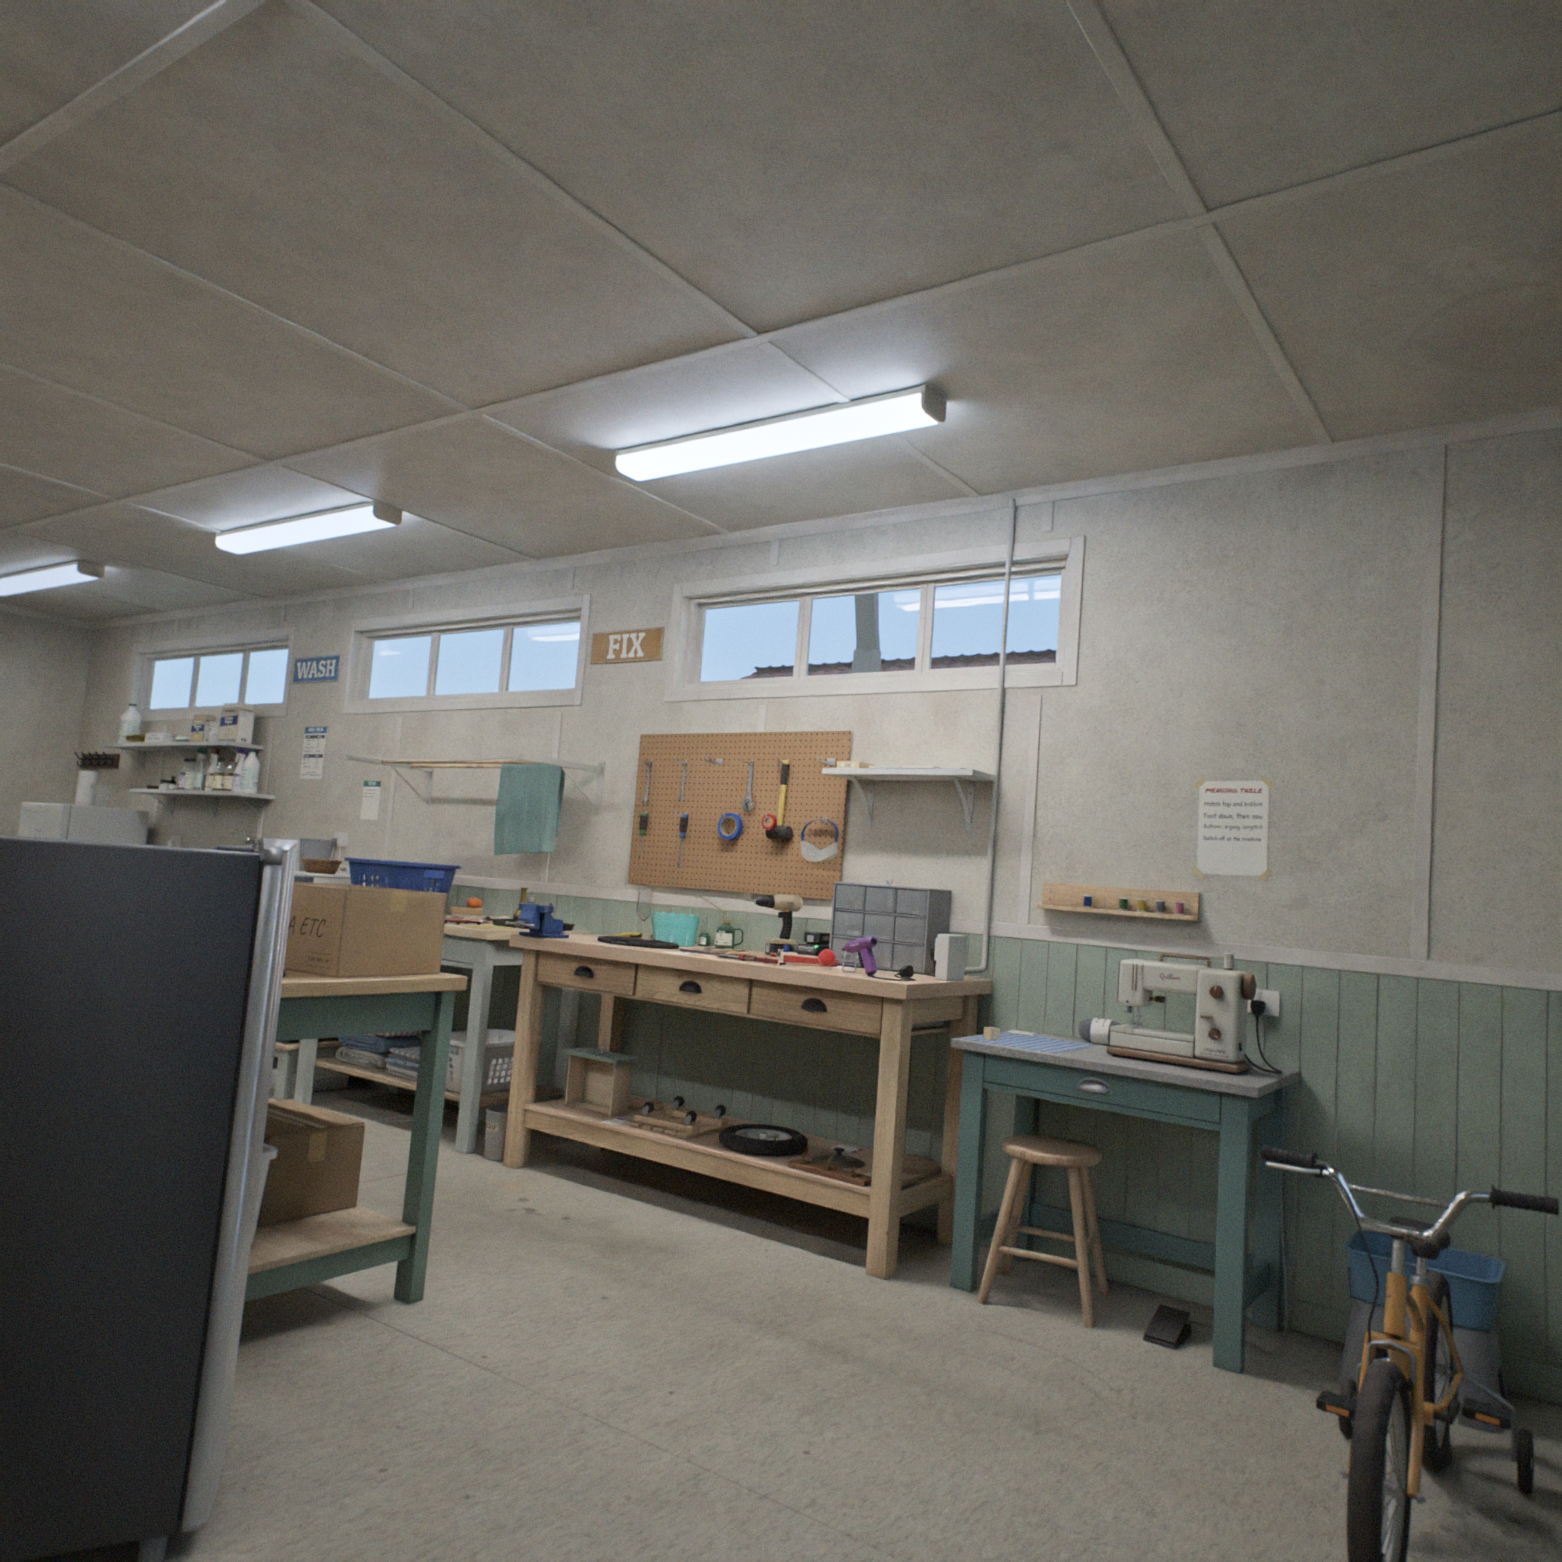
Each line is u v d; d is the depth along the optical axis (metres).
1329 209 2.433
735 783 4.794
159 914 1.960
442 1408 2.528
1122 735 3.897
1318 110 2.146
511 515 4.939
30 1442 1.863
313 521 5.114
